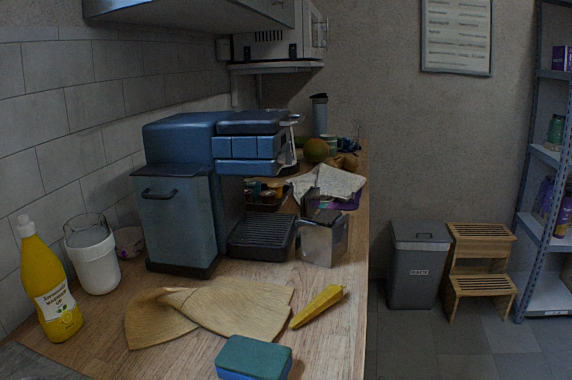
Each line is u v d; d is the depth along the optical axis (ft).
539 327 5.074
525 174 5.585
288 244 2.349
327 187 3.362
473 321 5.531
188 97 3.649
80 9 1.942
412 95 5.637
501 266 5.705
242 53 4.515
